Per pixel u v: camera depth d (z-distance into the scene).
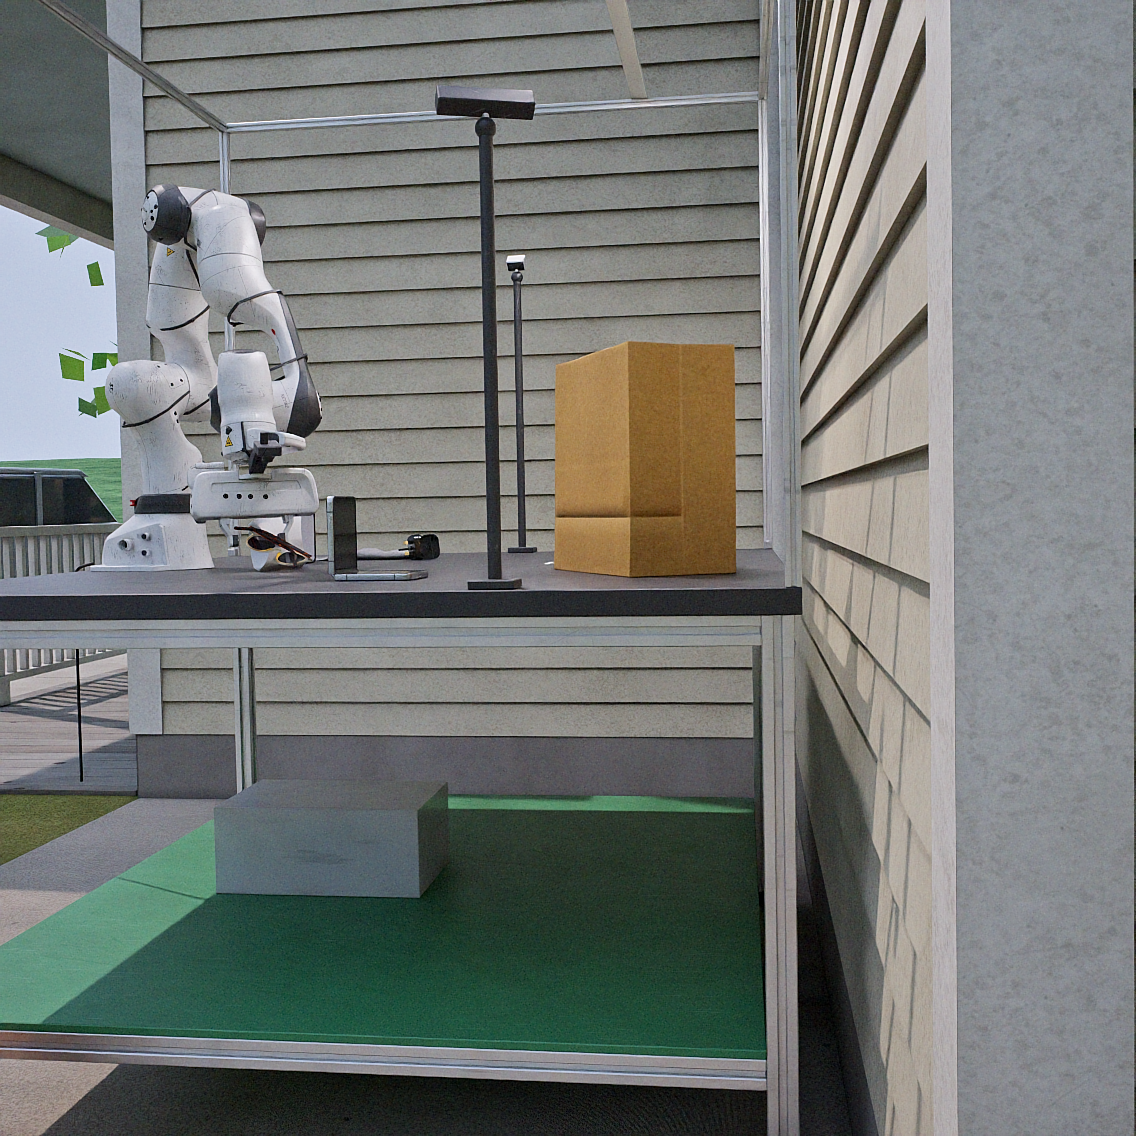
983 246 0.836
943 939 0.914
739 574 1.884
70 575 2.253
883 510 1.379
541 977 1.876
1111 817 0.840
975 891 0.854
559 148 3.969
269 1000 1.806
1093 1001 0.846
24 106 5.624
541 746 4.049
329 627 1.663
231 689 4.181
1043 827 0.846
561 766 4.043
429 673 4.094
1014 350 0.836
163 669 4.218
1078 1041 0.849
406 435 4.072
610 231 3.953
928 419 1.011
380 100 4.035
